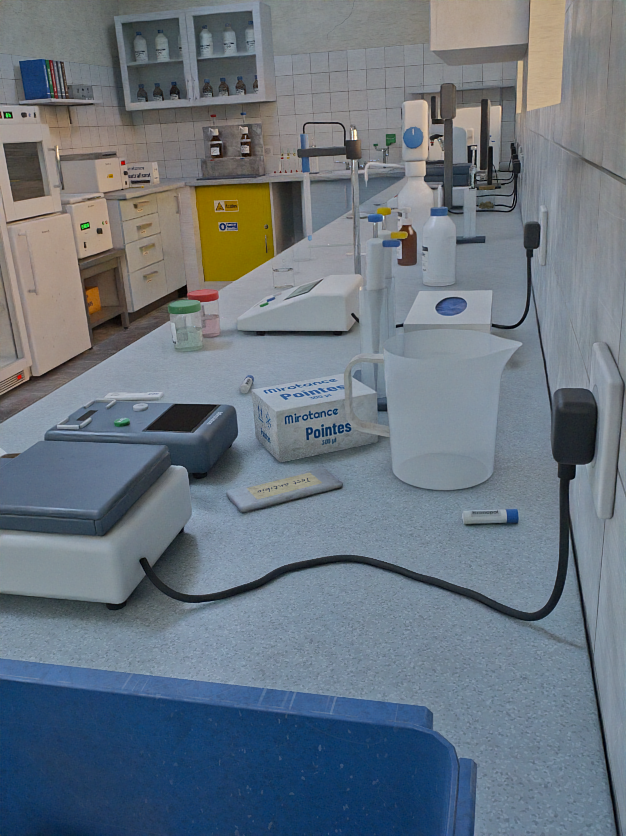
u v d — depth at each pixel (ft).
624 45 1.503
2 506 1.956
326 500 2.494
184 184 20.171
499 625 1.829
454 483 2.487
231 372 3.889
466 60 10.474
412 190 6.900
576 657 1.706
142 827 1.149
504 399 3.286
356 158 4.852
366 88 20.513
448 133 9.495
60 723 1.130
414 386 2.397
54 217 14.555
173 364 4.086
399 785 1.022
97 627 1.915
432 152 16.774
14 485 2.065
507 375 3.587
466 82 19.917
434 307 3.950
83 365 15.250
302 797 1.064
